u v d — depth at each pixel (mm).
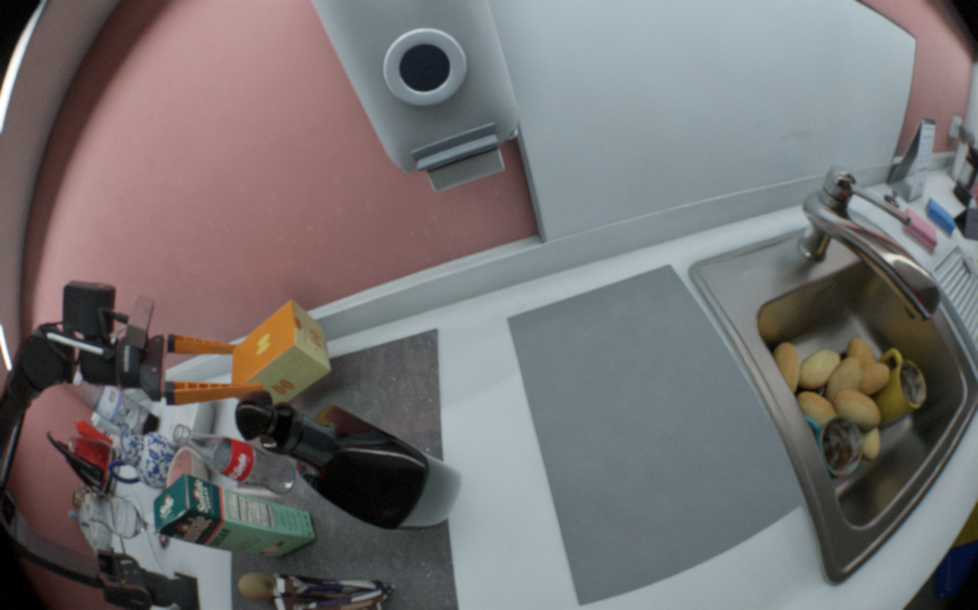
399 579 239
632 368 325
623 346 344
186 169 239
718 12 184
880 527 105
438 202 350
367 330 470
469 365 386
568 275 433
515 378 359
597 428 297
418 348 420
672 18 198
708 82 247
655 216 381
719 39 208
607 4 193
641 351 334
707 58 226
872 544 101
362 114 259
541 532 248
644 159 319
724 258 370
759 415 246
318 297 428
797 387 360
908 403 183
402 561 251
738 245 381
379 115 179
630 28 209
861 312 350
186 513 151
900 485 119
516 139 299
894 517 99
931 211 228
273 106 228
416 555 254
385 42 141
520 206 369
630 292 387
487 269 414
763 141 300
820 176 339
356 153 288
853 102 226
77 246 221
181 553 269
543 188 337
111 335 385
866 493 178
